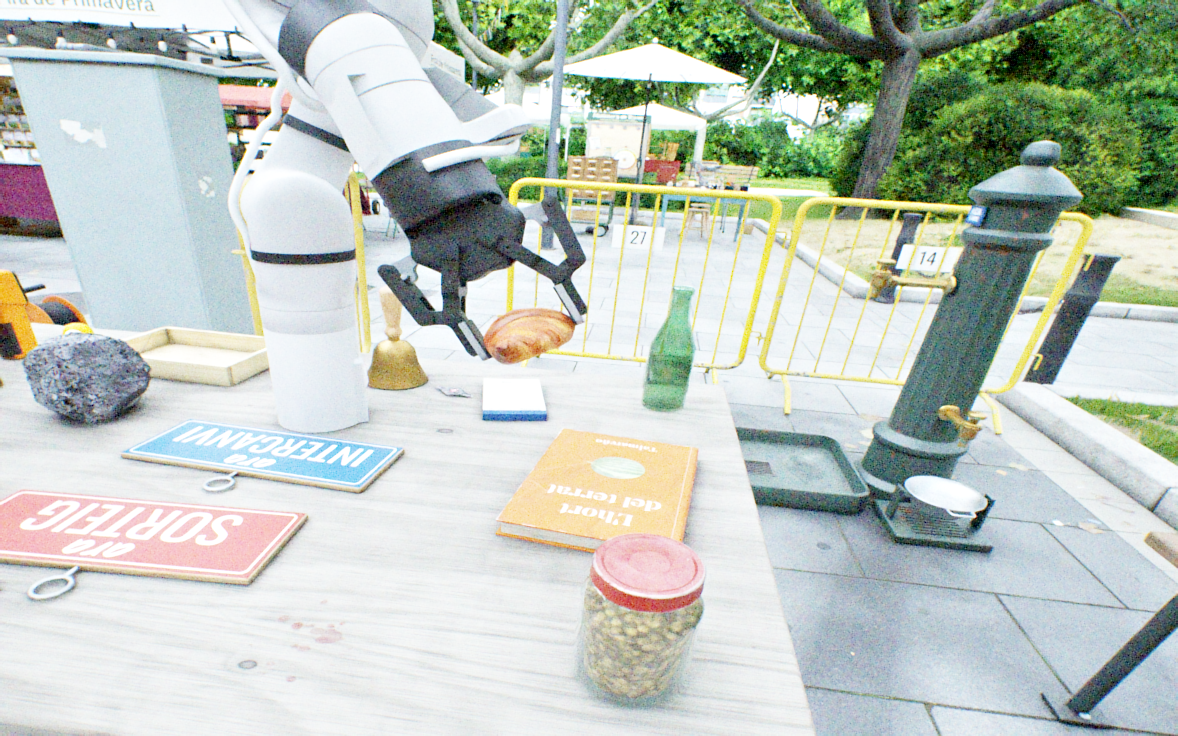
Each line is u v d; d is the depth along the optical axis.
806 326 4.057
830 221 2.395
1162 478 1.973
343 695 0.374
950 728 1.156
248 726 0.351
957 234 7.808
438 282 4.720
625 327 3.770
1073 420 2.416
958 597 1.518
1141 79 9.317
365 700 0.372
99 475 0.595
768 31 10.367
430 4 0.584
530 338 0.409
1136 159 8.782
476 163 0.413
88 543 0.487
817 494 1.833
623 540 0.379
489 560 0.504
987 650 1.353
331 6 0.379
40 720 0.348
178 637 0.410
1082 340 4.125
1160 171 9.494
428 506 0.575
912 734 1.139
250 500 0.569
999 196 1.521
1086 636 1.412
